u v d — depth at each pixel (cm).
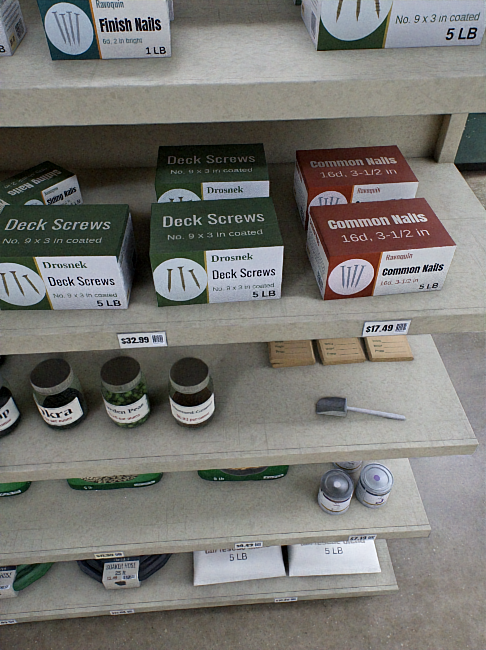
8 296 68.6
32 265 65.1
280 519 118.7
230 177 77.3
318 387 101.7
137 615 151.3
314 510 120.2
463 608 152.6
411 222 71.4
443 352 221.0
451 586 156.7
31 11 61.4
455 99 49.4
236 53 52.3
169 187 76.5
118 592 142.3
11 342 67.8
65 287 67.7
